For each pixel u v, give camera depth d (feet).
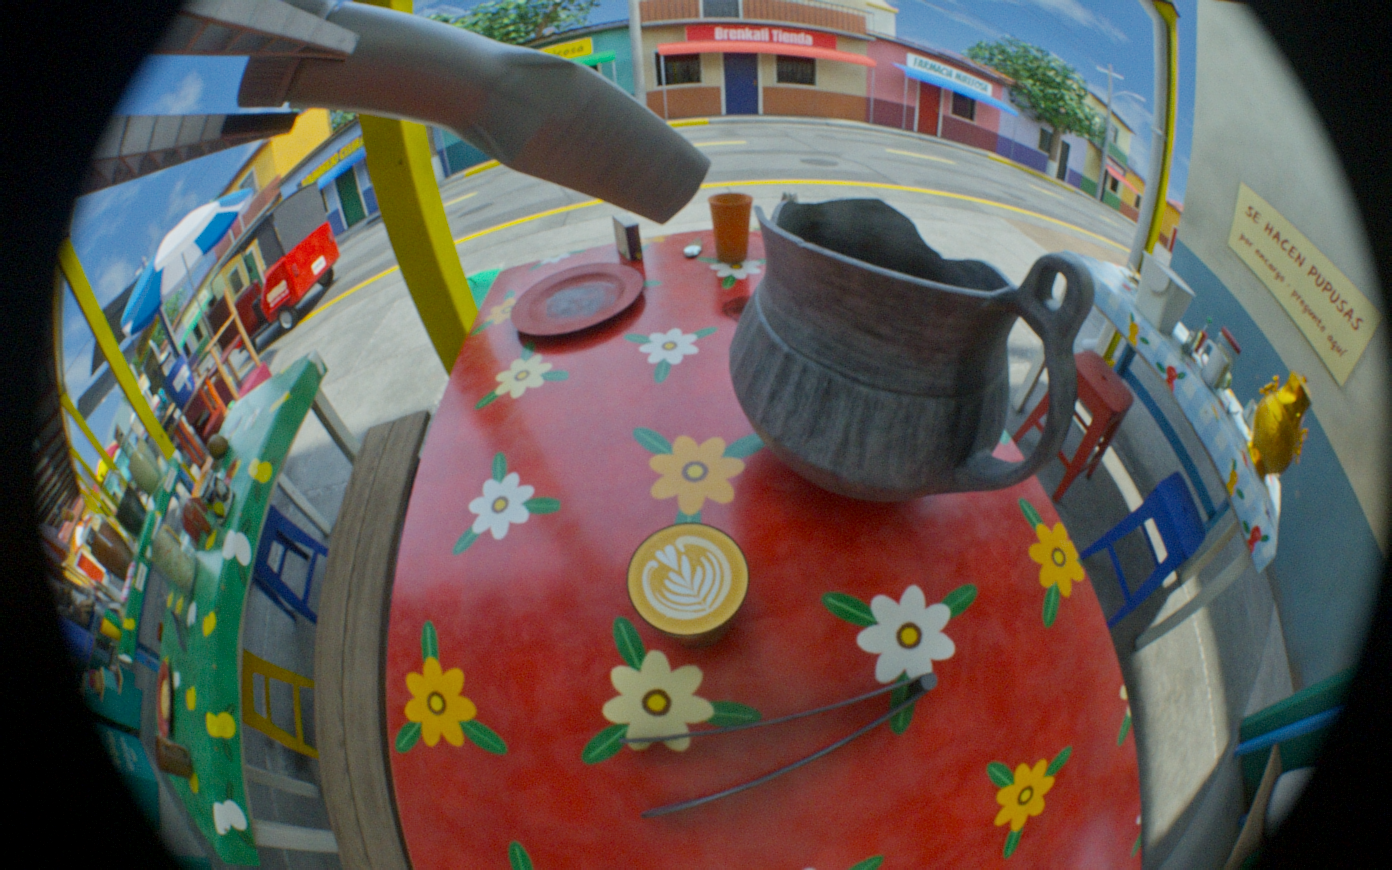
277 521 2.420
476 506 1.217
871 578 1.024
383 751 1.211
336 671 1.457
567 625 0.968
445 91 0.208
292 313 9.004
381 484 2.501
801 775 0.698
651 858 0.552
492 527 1.165
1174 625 1.626
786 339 0.818
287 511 3.896
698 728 0.794
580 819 0.614
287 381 1.996
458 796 0.590
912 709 0.772
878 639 0.910
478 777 0.648
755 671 0.885
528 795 0.640
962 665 0.823
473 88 0.229
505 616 0.975
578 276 2.150
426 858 0.388
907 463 0.765
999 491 1.164
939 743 0.694
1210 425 1.362
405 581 1.018
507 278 2.351
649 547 0.846
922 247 1.004
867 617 0.953
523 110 0.277
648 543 0.853
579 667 0.893
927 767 0.656
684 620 0.740
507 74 0.241
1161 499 1.988
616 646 0.934
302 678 2.003
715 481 1.260
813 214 0.987
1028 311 0.504
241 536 1.125
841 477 0.834
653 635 0.955
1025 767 0.563
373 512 2.326
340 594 1.848
